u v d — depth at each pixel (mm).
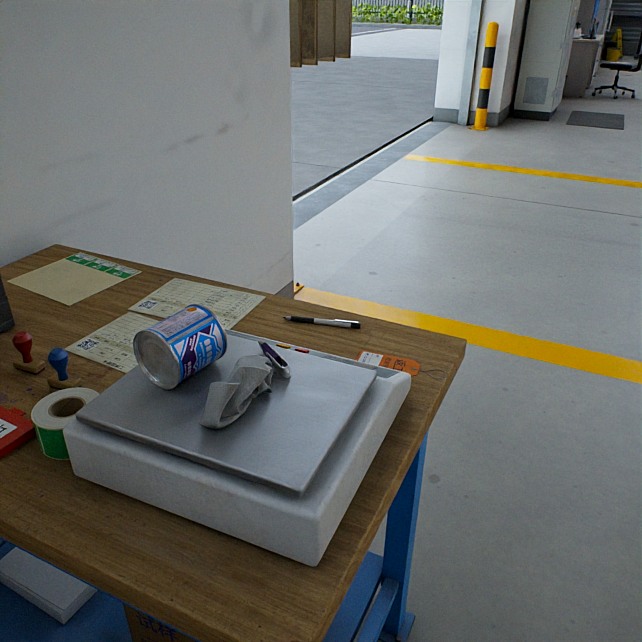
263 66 2022
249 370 655
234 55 1860
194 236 1881
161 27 1546
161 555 607
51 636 1108
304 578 585
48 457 733
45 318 1044
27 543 643
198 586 576
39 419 720
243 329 1015
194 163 1799
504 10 5862
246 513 587
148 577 584
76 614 1149
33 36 1220
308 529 559
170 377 673
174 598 564
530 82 6622
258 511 578
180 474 604
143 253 1680
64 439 714
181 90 1672
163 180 1688
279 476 564
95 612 1153
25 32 1202
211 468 604
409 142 5687
